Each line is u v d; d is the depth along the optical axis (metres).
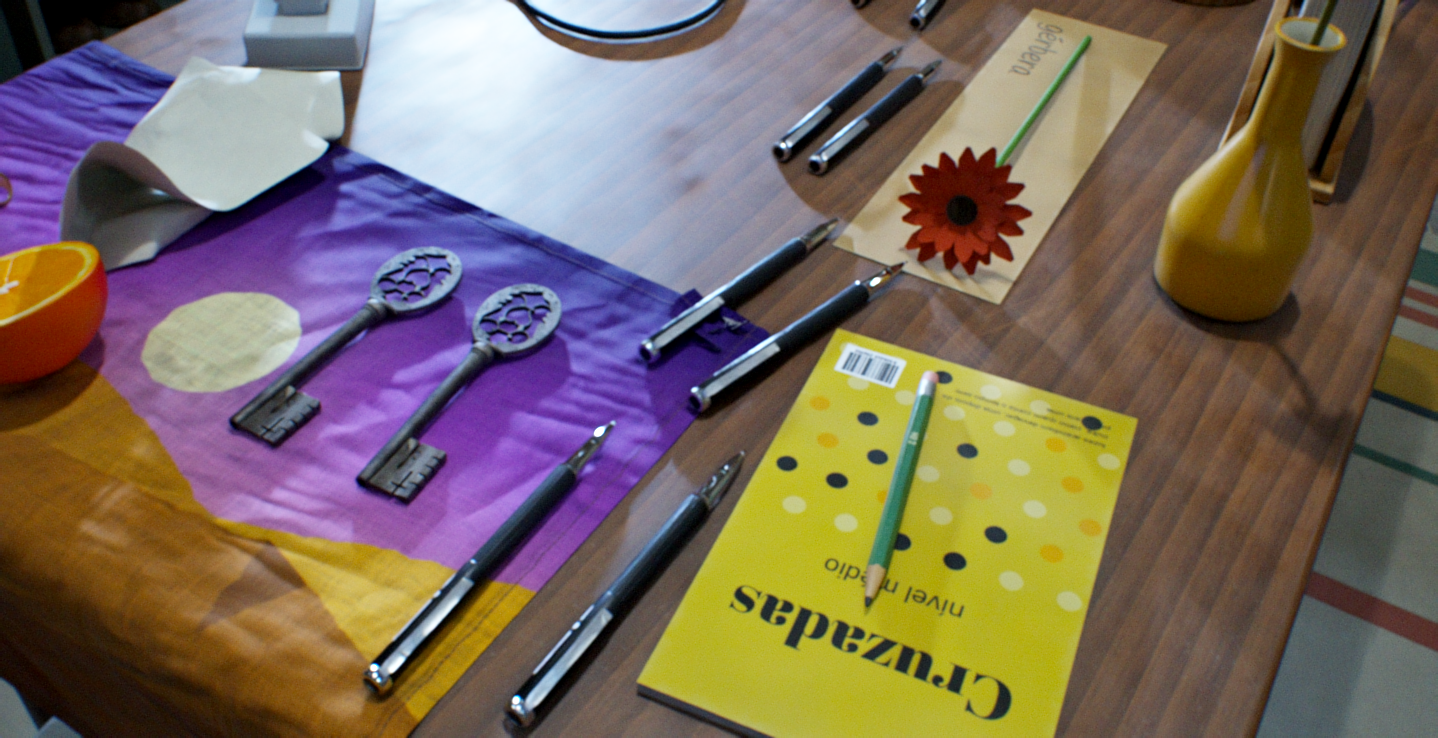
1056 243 0.652
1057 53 0.800
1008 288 0.622
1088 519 0.506
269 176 0.635
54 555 0.474
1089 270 0.636
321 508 0.498
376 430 0.530
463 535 0.491
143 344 0.562
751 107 0.737
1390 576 1.469
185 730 0.470
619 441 0.532
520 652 0.454
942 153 0.612
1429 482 1.584
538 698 0.428
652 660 0.447
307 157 0.646
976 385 0.561
